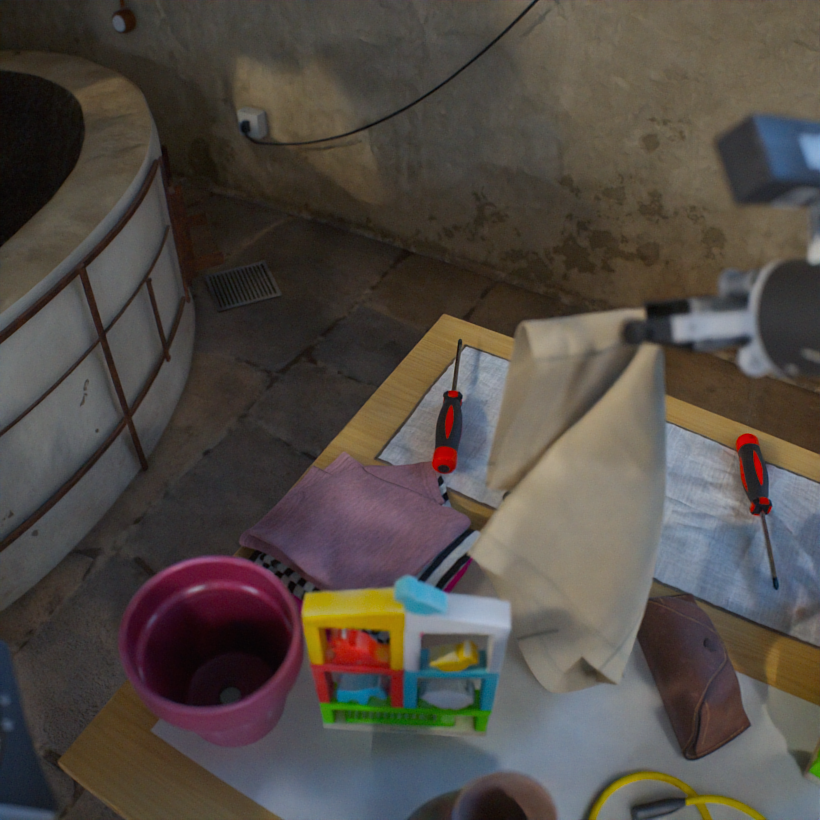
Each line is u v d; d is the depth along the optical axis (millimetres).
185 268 2114
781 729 625
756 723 631
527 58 1870
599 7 1689
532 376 452
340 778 606
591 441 490
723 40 1586
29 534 1509
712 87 1671
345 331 2173
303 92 2296
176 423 1914
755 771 599
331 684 597
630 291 2155
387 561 725
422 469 843
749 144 279
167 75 2530
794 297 313
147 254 1709
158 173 1801
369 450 869
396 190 2360
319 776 607
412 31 1981
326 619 510
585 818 579
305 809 586
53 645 1463
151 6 2362
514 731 636
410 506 782
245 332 2171
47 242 1413
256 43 2260
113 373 1577
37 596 1545
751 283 344
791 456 861
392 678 563
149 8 2371
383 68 2102
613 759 615
